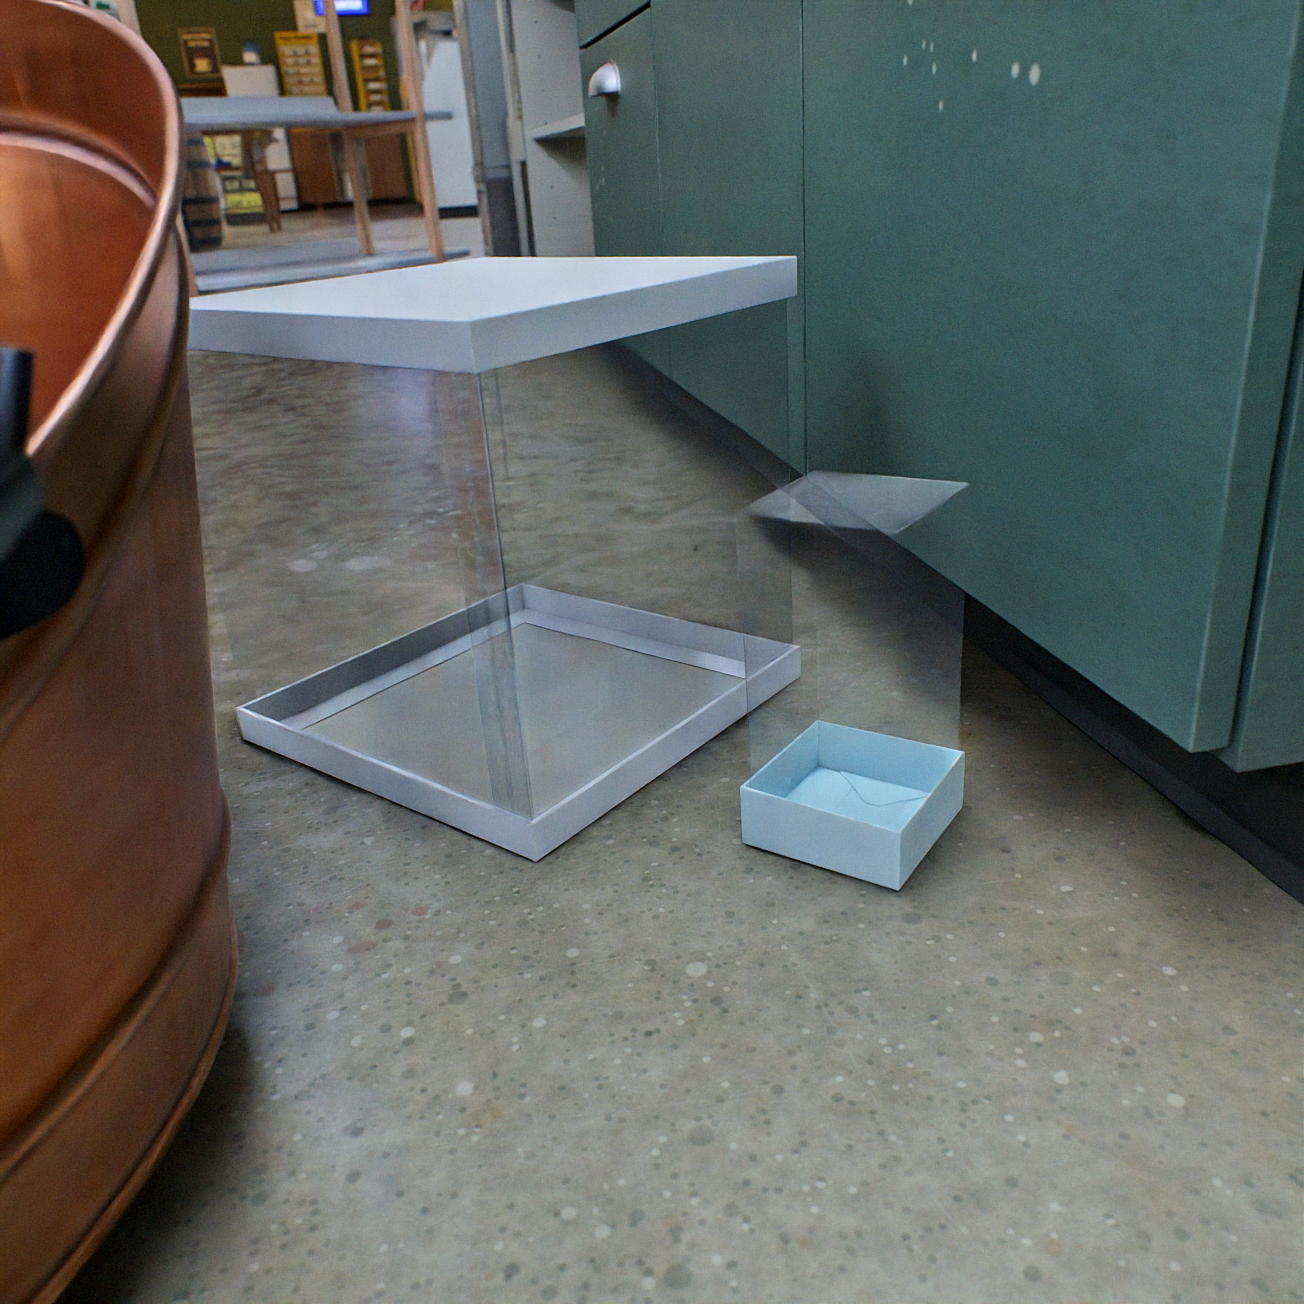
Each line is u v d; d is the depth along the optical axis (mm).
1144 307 436
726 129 936
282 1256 381
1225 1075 427
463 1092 442
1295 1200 377
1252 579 422
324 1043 472
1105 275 457
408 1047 466
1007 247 527
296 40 13144
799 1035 459
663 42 1100
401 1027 478
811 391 820
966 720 697
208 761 414
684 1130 418
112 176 460
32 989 308
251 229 9116
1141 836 572
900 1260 365
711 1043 457
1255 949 490
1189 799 583
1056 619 530
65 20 450
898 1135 410
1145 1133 405
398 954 522
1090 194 460
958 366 591
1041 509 530
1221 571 417
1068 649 524
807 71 742
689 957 507
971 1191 387
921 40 583
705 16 950
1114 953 493
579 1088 440
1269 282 378
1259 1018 453
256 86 12777
